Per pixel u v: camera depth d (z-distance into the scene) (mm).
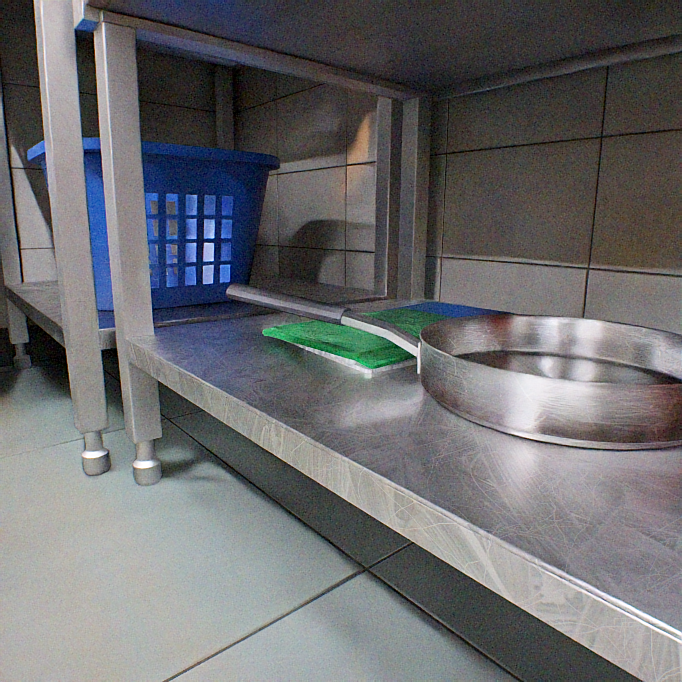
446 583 522
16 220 1252
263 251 1540
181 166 815
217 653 432
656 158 704
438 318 695
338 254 1272
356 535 607
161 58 1407
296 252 1408
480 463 315
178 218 840
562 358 547
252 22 610
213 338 652
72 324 677
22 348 1259
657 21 573
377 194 1042
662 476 298
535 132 836
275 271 1504
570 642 443
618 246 762
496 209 914
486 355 556
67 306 669
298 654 431
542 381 331
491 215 924
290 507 666
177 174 815
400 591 511
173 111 1458
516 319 558
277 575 532
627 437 323
